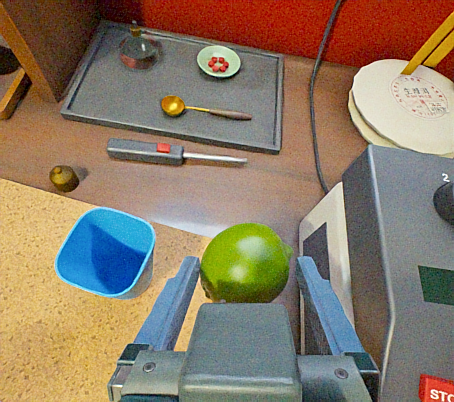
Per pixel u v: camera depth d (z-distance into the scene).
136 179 0.368
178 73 0.449
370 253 0.197
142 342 0.131
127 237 0.281
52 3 0.361
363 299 0.197
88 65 0.427
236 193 0.378
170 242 0.334
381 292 0.179
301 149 0.425
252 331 0.089
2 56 0.418
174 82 0.440
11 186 0.340
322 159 0.422
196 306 0.308
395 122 0.405
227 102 0.436
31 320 0.282
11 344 0.272
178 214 0.355
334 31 0.475
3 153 0.361
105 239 0.276
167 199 0.362
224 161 0.383
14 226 0.320
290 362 0.077
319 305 0.155
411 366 0.169
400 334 0.168
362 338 0.191
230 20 0.478
